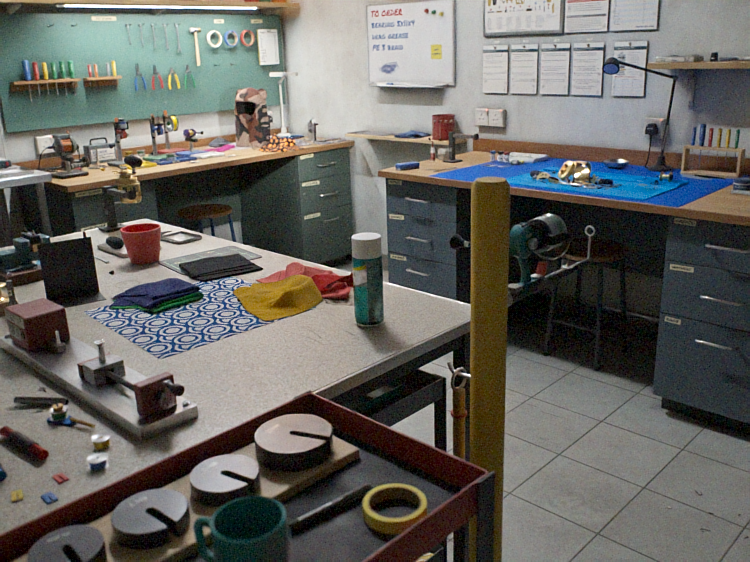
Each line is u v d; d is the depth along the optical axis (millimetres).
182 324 1549
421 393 1600
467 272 3294
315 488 976
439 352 1519
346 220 4586
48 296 1723
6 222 3649
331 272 1801
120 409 1143
